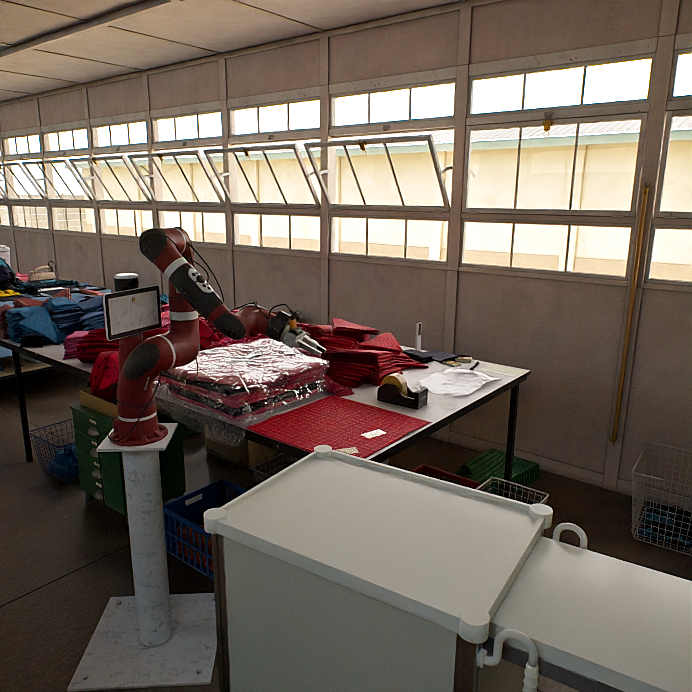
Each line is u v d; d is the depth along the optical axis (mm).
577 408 3784
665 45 3112
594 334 3632
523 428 4046
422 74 4023
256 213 5303
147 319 2167
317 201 4772
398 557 1314
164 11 4019
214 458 4141
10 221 8468
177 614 2576
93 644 2400
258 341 3429
